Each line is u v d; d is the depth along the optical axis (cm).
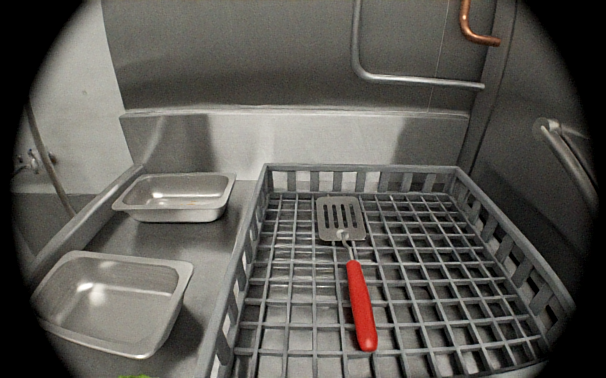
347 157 72.0
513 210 50.5
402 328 37.4
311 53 61.2
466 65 61.2
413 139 68.6
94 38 58.3
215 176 66.1
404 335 37.4
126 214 61.9
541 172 43.0
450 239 55.2
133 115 66.5
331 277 46.8
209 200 66.8
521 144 48.1
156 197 66.9
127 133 68.9
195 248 52.6
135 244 53.1
